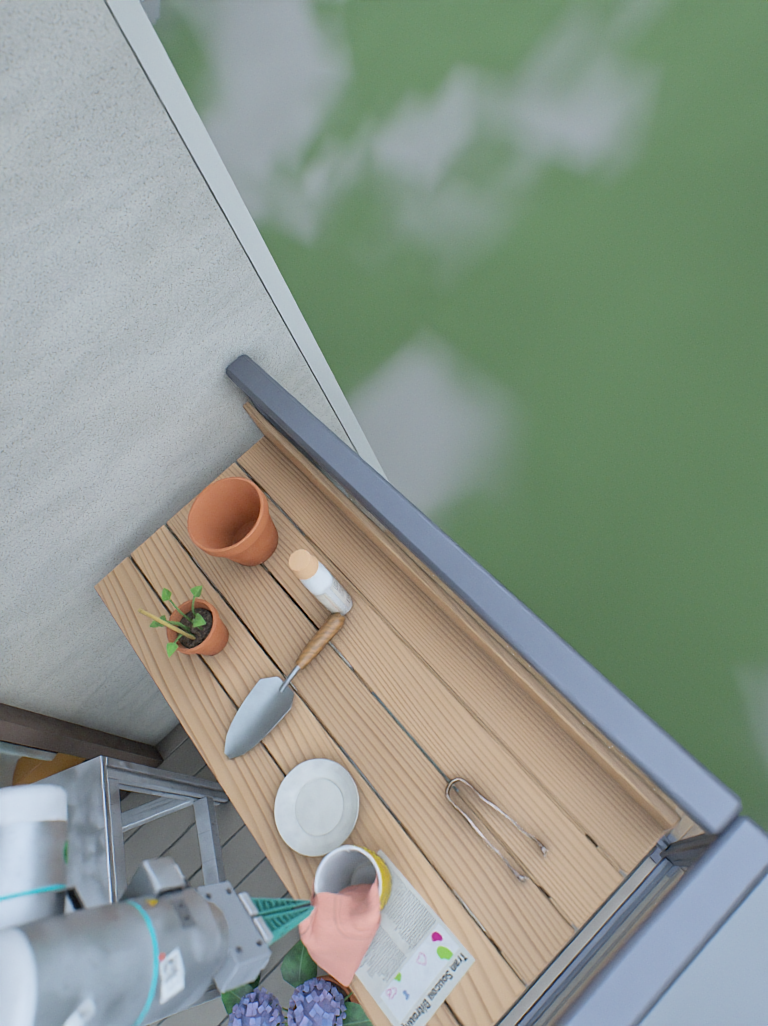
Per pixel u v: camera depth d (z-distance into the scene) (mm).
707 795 742
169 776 1506
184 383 1209
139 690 1673
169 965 593
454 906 884
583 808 897
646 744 781
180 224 1028
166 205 996
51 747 1493
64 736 1500
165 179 973
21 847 621
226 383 1272
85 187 911
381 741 1006
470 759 962
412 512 1002
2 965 513
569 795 908
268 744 1049
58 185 888
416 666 1044
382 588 1119
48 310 976
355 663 1073
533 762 938
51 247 928
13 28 769
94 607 1398
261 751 1047
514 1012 1398
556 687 843
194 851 1716
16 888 605
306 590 1155
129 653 1561
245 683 1106
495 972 841
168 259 1049
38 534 1197
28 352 993
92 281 992
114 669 1560
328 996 1208
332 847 941
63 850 657
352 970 857
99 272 991
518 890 874
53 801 661
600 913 1435
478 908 876
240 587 1192
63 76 823
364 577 1137
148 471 1276
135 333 1087
